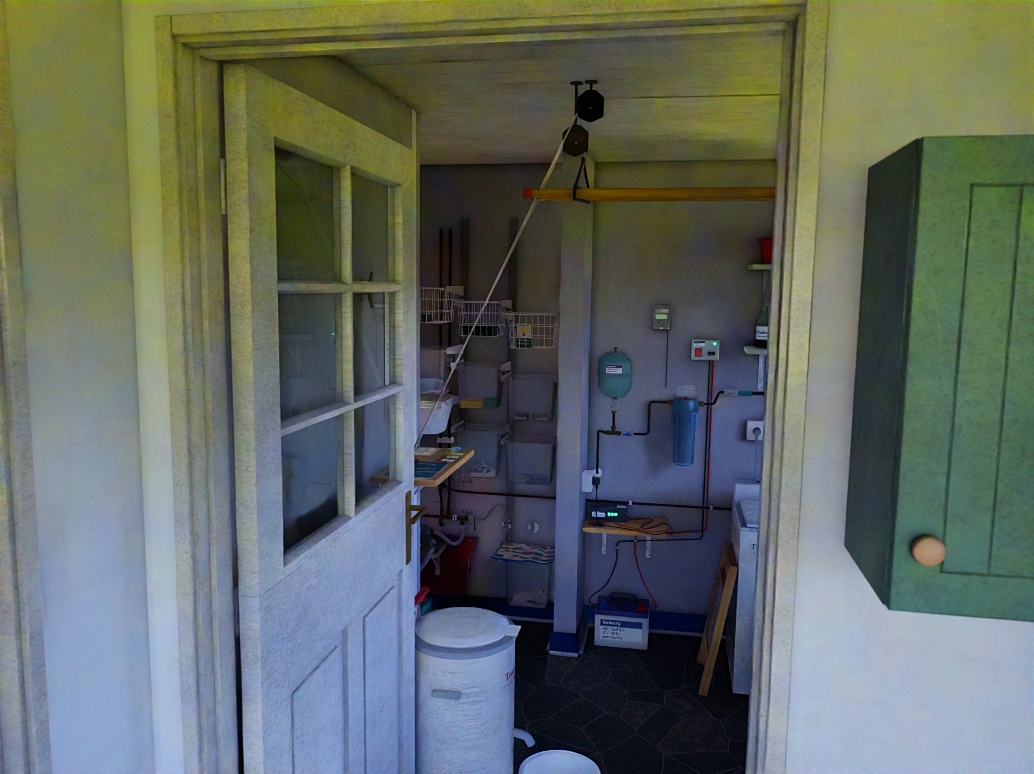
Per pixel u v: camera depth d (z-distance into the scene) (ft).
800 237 3.621
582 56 6.626
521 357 12.800
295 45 4.096
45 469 3.750
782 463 3.753
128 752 4.412
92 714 4.121
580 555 12.276
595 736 9.852
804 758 3.933
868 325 3.455
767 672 3.918
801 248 3.626
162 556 4.477
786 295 3.699
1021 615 2.920
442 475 7.935
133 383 4.342
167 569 4.481
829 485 3.761
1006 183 2.769
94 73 3.970
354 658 6.327
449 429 13.043
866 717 3.854
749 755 4.084
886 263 3.198
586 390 12.267
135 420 4.369
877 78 3.523
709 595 12.680
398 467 7.307
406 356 7.294
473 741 8.092
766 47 6.300
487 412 13.010
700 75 7.156
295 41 4.061
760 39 6.100
